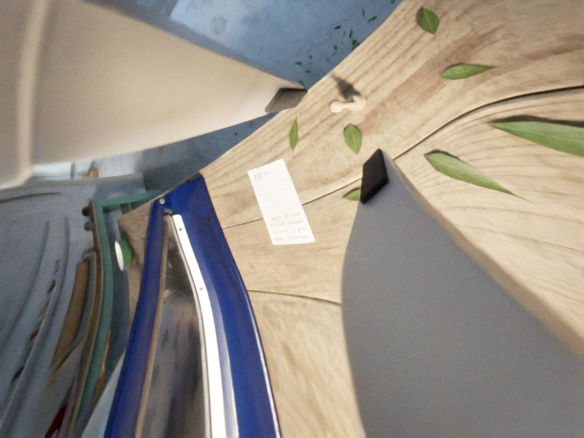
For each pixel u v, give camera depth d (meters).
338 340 0.173
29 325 1.280
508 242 0.118
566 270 0.110
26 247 1.441
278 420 0.209
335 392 0.174
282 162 0.290
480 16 0.137
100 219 1.674
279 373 0.212
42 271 1.408
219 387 0.203
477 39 0.137
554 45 0.116
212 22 2.033
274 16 1.441
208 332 0.222
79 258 1.574
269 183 0.299
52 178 5.341
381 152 0.058
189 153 1.972
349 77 0.241
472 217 0.125
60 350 1.228
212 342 0.218
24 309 1.298
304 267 0.213
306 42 1.214
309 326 0.192
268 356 0.223
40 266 1.417
